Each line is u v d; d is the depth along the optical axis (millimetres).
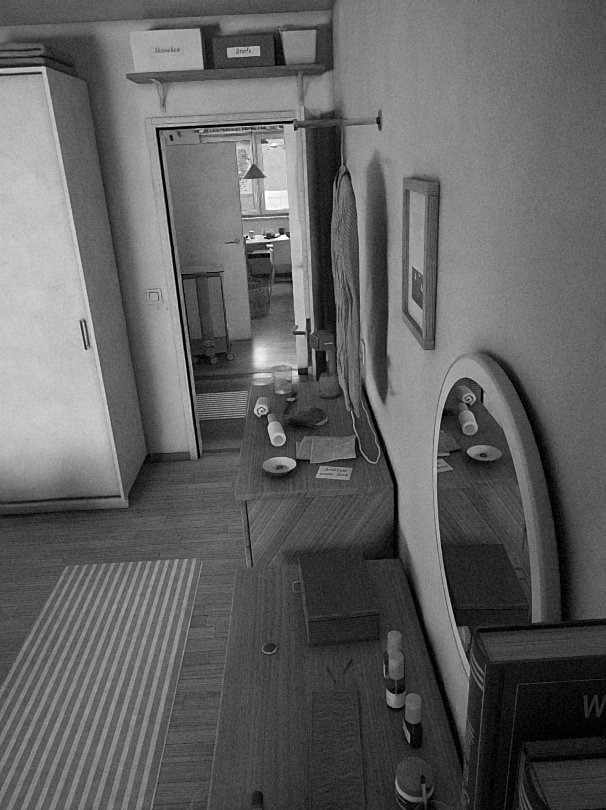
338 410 2372
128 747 2087
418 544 1556
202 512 3468
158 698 2272
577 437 624
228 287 6472
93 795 1934
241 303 6553
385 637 1472
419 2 1207
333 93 3300
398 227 1583
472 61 896
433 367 1268
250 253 9642
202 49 3021
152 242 3559
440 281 1166
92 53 3194
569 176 609
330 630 1439
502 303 826
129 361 3747
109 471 3444
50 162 2840
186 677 2365
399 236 1576
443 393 1059
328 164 3432
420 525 1514
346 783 1134
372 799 1105
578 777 299
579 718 381
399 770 1090
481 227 898
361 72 2135
